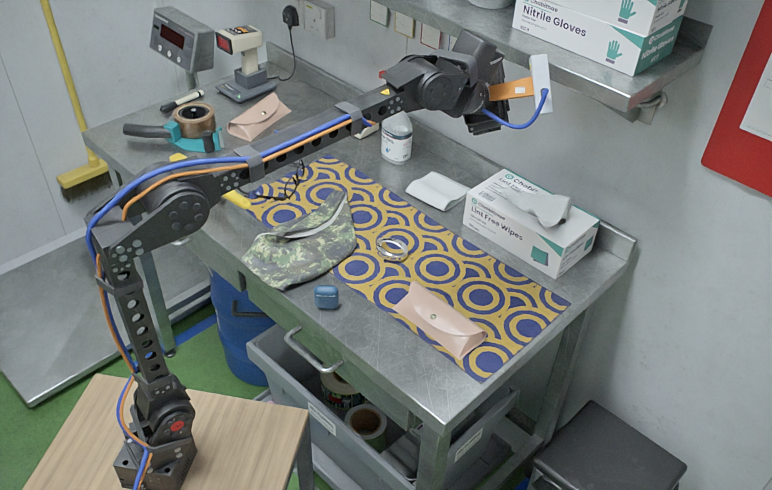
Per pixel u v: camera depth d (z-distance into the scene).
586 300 1.430
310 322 1.367
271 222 1.556
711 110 1.264
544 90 1.039
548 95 1.081
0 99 2.281
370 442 1.881
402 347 1.309
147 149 1.743
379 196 1.643
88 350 2.296
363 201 1.626
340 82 1.915
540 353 1.927
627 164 1.442
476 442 1.825
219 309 2.099
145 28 2.525
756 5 1.129
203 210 0.876
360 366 1.305
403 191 1.663
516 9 1.219
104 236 0.843
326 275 1.441
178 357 2.369
